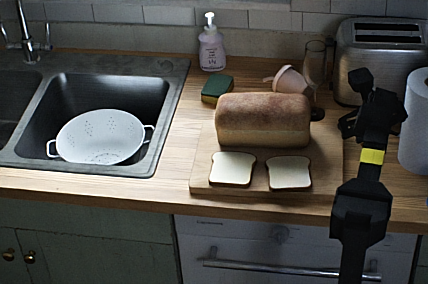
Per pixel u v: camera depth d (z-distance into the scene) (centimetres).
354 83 163.8
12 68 226.1
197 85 215.1
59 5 224.4
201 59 217.5
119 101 226.4
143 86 221.6
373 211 130.9
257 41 220.2
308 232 185.7
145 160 192.5
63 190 186.1
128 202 183.7
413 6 205.4
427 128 174.4
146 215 191.7
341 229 132.2
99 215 194.8
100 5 222.2
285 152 189.2
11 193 189.0
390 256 187.5
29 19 229.5
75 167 191.8
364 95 164.5
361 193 136.2
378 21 200.7
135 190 184.9
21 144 203.3
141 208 184.4
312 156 187.6
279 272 188.8
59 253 209.4
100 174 189.4
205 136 195.2
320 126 195.9
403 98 199.2
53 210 196.6
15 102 233.3
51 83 221.3
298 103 183.9
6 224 203.8
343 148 189.6
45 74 222.8
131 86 222.3
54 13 226.6
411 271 197.3
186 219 189.8
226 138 187.4
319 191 178.5
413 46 191.4
